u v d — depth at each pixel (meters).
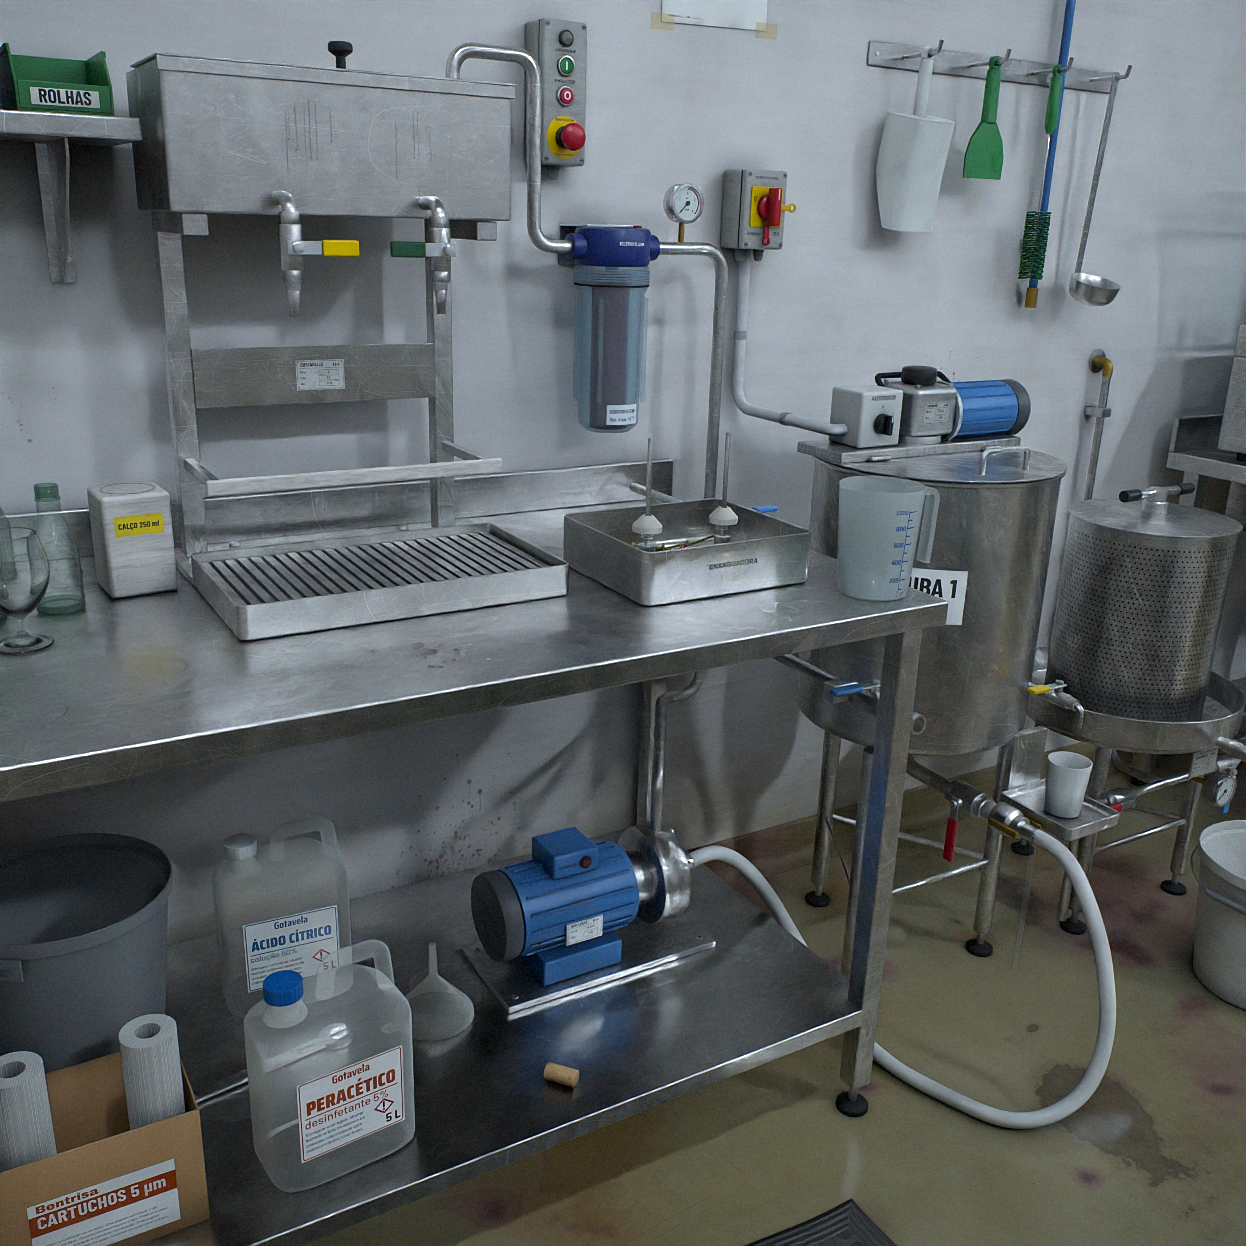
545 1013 1.829
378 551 1.700
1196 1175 1.824
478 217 1.598
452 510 1.895
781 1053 1.790
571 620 1.529
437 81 1.515
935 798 2.883
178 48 1.623
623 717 2.340
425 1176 1.513
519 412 2.037
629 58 1.953
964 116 2.335
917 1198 1.765
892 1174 1.808
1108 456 2.849
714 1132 1.880
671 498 2.066
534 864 1.891
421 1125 1.597
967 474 1.912
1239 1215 1.752
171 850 1.950
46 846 1.747
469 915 2.079
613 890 1.896
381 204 1.529
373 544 1.727
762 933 2.052
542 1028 1.795
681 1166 1.811
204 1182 1.420
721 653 1.476
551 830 2.331
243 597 1.484
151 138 1.444
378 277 1.850
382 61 1.761
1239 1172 1.833
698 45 2.008
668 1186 1.773
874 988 1.858
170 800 1.924
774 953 1.997
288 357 1.696
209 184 1.421
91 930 1.789
